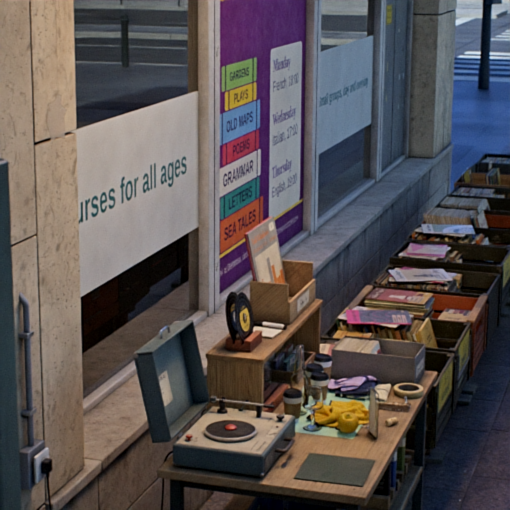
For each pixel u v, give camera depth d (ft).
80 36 31.146
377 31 30.151
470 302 20.724
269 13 22.327
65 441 13.844
